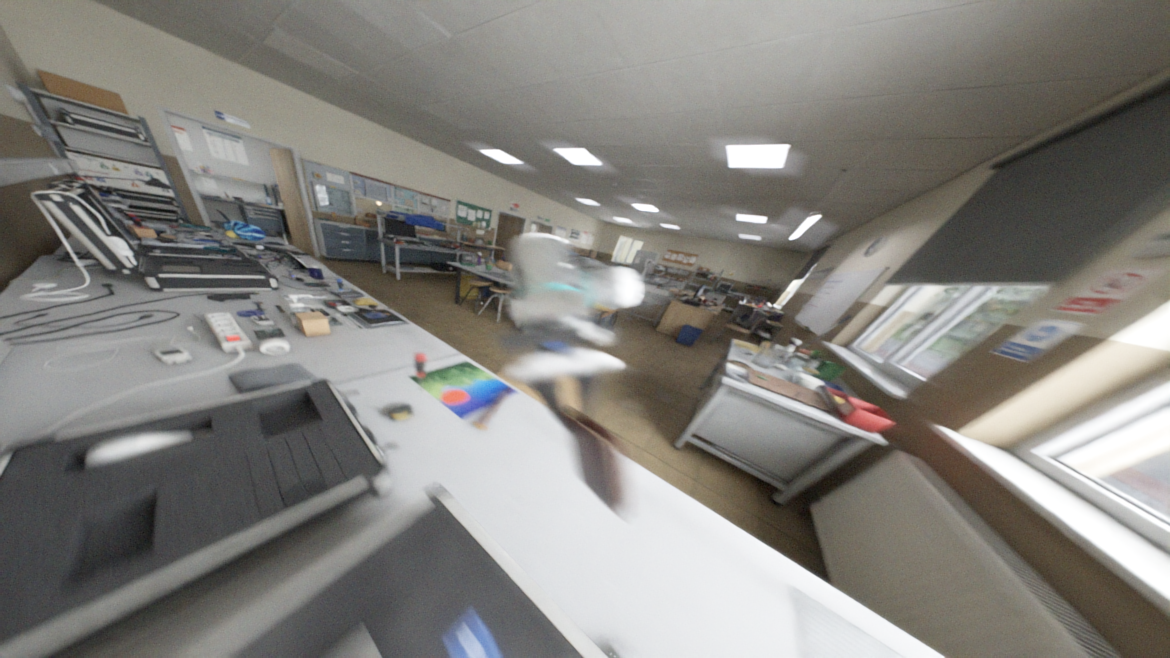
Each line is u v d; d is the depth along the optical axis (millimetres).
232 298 1043
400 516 331
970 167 2036
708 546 489
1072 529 573
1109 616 505
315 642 225
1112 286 811
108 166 2262
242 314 942
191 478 362
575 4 1379
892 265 2242
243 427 451
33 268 969
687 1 1241
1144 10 935
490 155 4500
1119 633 487
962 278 1383
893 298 2106
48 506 305
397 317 1188
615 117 2416
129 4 2266
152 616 278
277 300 1137
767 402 1233
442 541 315
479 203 6138
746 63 1519
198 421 455
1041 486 712
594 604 375
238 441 426
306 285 1382
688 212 5641
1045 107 1394
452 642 241
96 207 986
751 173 2997
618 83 1933
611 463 250
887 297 2124
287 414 541
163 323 808
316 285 1405
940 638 612
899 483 924
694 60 1577
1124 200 917
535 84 2166
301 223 4240
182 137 4308
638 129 2546
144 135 2555
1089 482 711
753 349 2009
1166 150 898
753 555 490
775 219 4722
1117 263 837
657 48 1547
